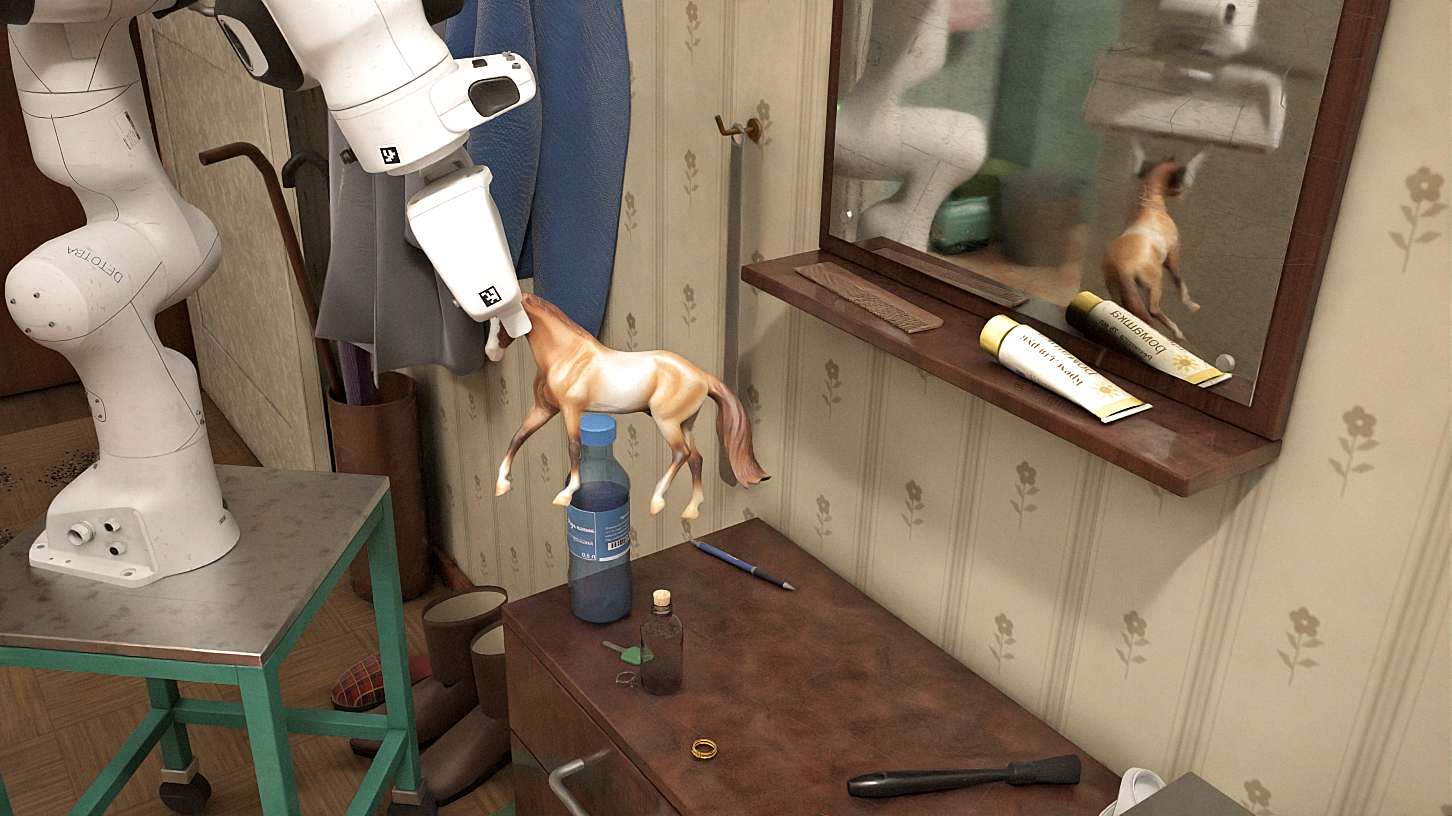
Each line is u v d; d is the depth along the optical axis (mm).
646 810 1094
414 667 2179
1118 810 958
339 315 1864
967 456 1143
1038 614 1115
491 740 1942
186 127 2686
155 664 1283
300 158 1991
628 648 1215
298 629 1355
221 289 2781
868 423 1251
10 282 1195
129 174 1229
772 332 1350
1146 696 1033
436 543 2471
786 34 1212
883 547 1279
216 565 1407
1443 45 726
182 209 1307
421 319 1979
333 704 2091
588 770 1184
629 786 1113
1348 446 834
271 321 2481
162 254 1287
